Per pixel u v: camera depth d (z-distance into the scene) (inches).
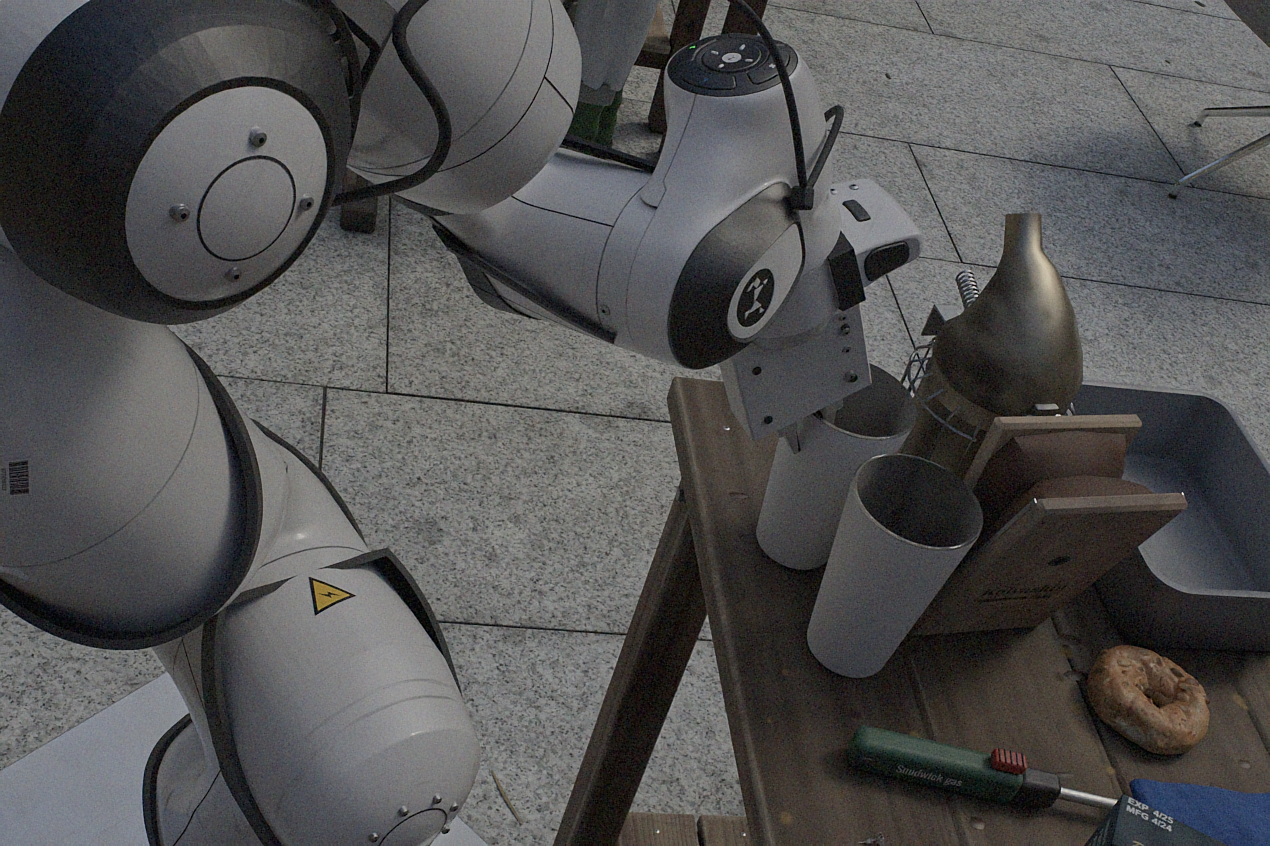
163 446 21.06
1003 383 40.33
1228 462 50.27
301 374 91.91
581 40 101.16
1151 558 48.33
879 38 148.96
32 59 15.91
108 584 21.86
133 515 21.08
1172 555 48.70
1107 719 42.14
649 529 89.00
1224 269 130.06
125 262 16.43
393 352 95.51
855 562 38.67
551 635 81.02
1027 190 132.35
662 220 30.36
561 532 87.08
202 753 30.48
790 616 42.70
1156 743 41.51
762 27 28.75
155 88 15.78
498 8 21.50
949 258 120.44
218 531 22.63
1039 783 38.94
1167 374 115.24
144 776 31.76
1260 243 135.34
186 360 22.02
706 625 84.30
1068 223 129.60
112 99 15.64
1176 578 47.87
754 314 31.32
